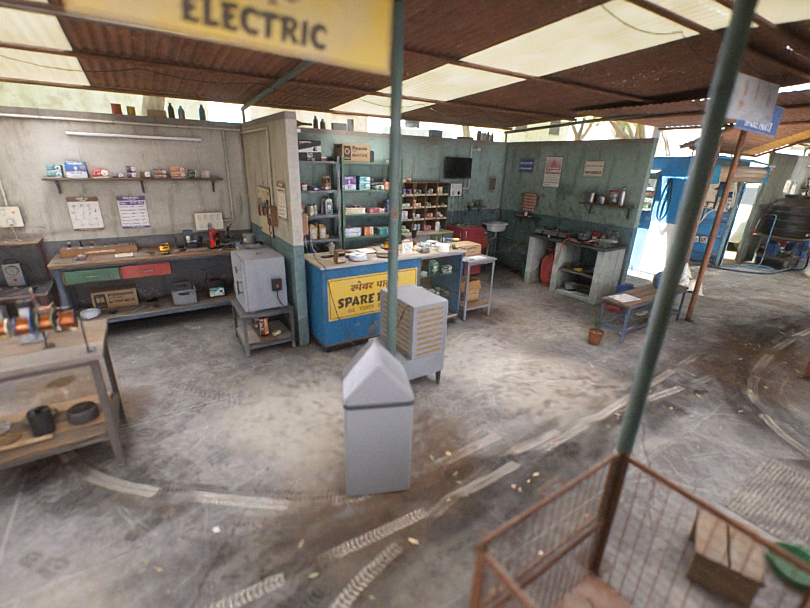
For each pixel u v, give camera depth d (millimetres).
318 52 1256
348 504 2196
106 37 2587
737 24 1138
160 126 4212
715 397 3340
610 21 2301
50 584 1748
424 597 1738
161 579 1779
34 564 1827
